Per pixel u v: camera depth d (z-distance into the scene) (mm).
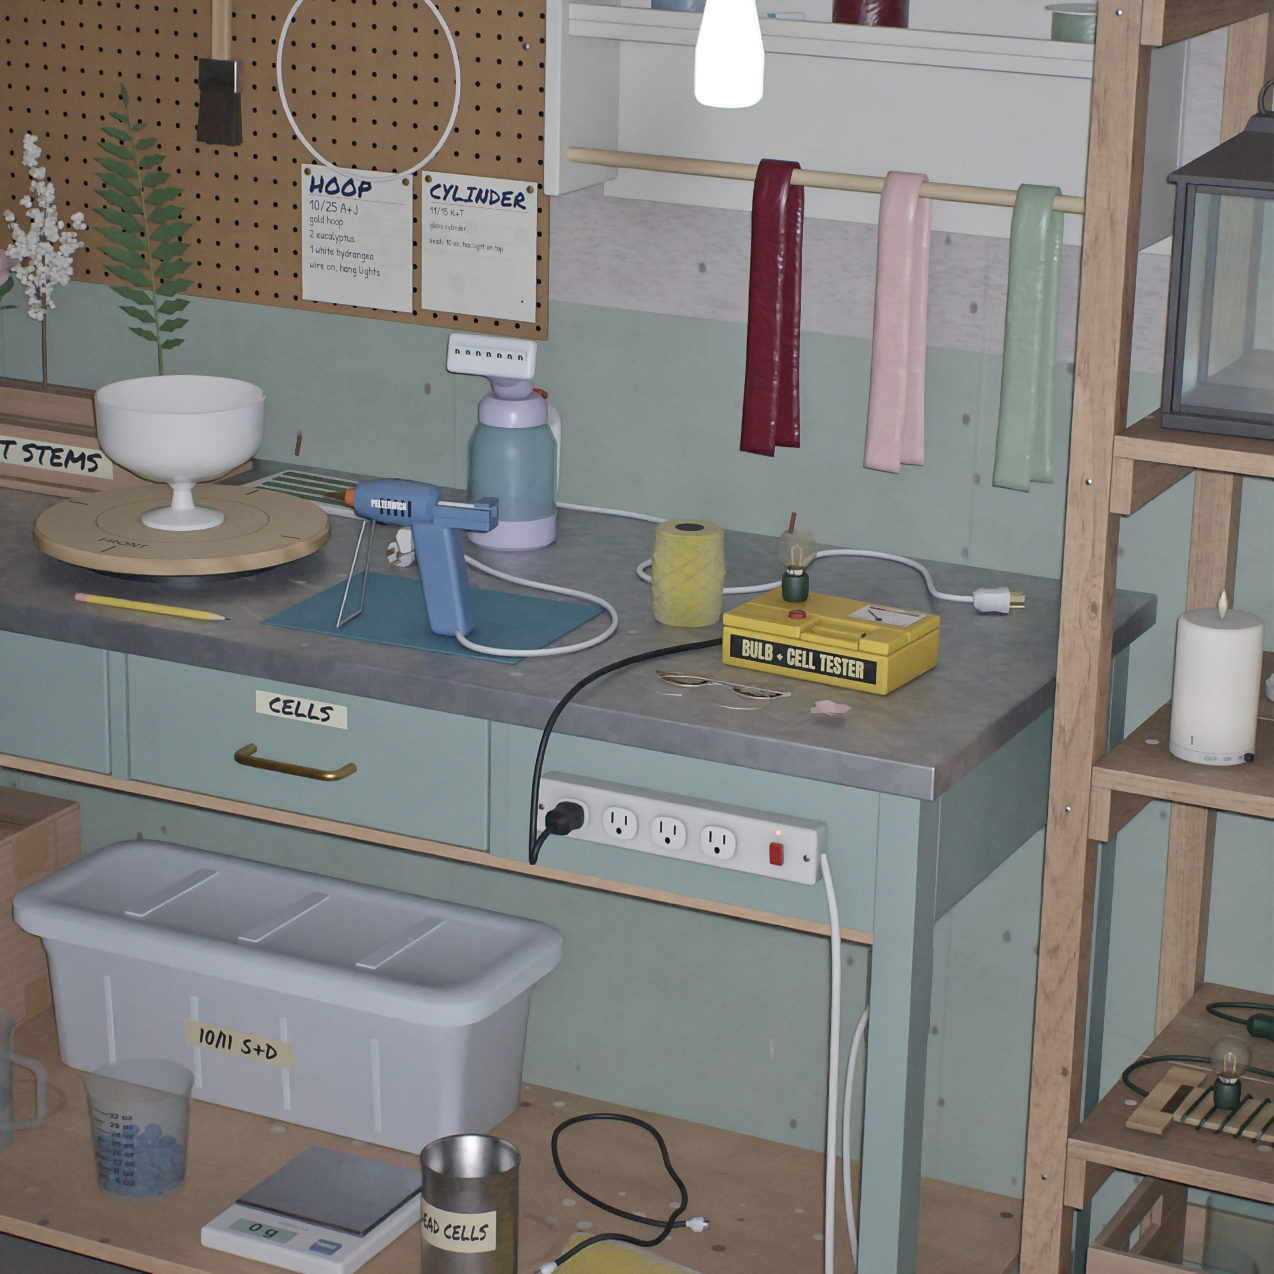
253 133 3614
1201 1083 3111
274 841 3879
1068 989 2968
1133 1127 3019
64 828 3897
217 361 3742
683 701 2924
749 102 516
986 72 3225
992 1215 3468
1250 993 3338
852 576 3322
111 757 3199
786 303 3286
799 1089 3638
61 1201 3452
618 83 3403
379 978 3510
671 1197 3492
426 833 3046
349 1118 3593
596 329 3511
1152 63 3043
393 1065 3541
